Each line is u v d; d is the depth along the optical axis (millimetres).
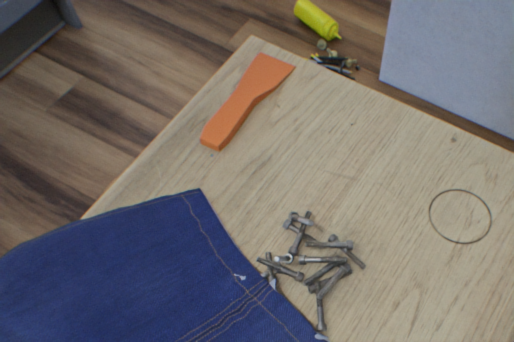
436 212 493
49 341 403
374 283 456
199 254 452
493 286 463
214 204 479
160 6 1735
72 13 1606
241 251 460
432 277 462
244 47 570
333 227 478
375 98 551
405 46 1500
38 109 1510
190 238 457
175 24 1703
